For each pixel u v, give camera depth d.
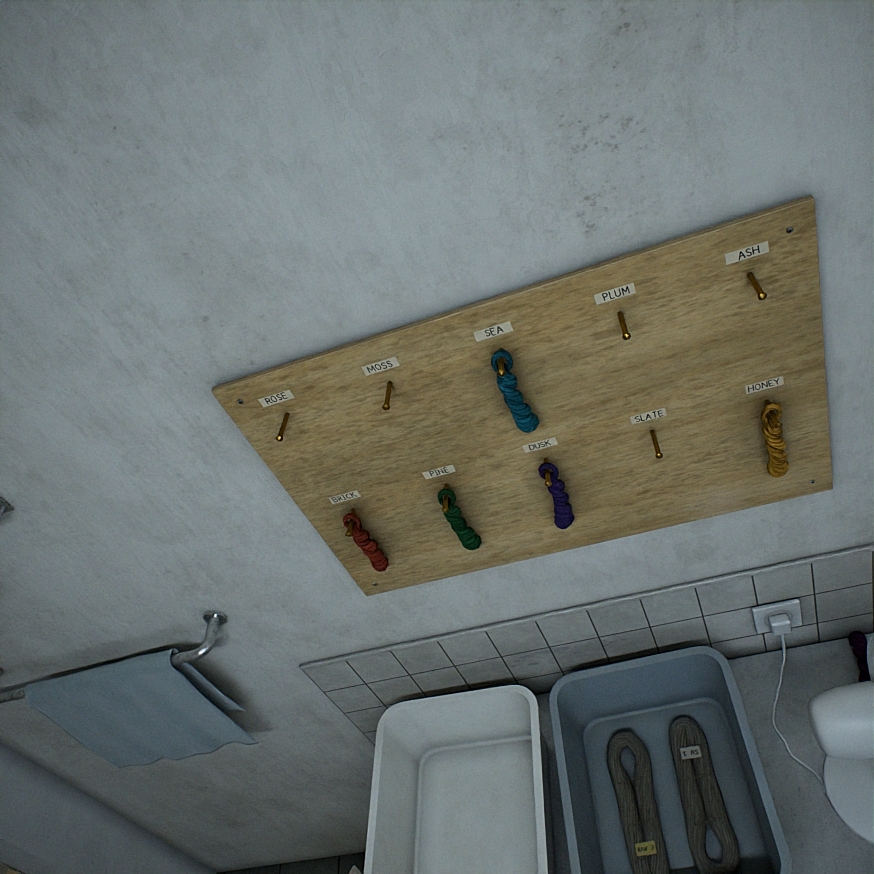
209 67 0.828
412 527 1.310
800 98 0.847
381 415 1.139
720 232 0.936
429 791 1.635
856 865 1.290
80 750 1.919
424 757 1.688
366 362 1.073
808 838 1.339
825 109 0.855
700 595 1.458
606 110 0.857
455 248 0.973
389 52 0.817
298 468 1.215
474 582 1.444
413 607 1.499
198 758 1.945
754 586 1.438
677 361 1.069
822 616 1.503
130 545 1.375
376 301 1.027
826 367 1.098
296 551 1.384
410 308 1.034
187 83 0.839
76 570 1.425
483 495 1.255
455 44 0.811
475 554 1.358
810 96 0.846
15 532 1.352
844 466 1.232
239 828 2.252
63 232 0.961
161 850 2.301
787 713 1.486
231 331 1.061
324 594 1.472
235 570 1.423
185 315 1.043
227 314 1.042
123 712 1.589
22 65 0.828
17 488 1.276
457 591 1.463
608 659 1.611
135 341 1.073
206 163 0.900
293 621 1.533
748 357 1.064
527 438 1.169
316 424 1.152
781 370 1.079
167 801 2.125
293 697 1.736
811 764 1.413
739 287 0.988
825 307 1.030
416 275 1.000
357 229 0.956
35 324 1.054
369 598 1.480
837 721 1.156
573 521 1.297
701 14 0.791
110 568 1.420
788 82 0.836
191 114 0.862
